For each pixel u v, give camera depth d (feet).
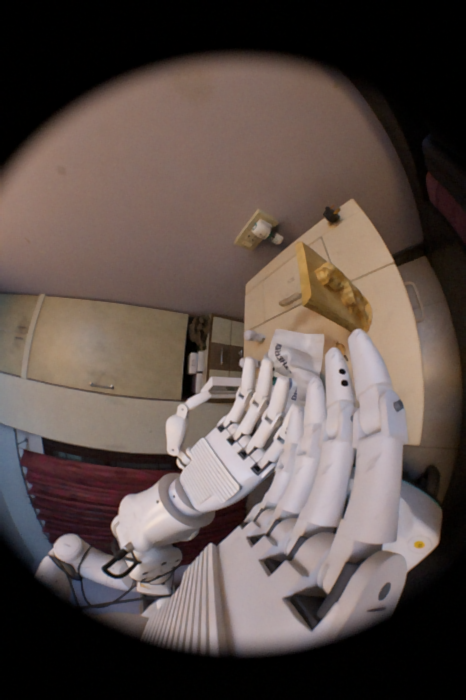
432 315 1.058
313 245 1.084
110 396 2.815
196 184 0.932
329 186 0.812
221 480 0.376
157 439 3.189
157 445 3.154
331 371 0.219
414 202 0.501
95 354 2.750
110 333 3.001
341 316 0.554
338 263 0.877
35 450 1.491
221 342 3.991
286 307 1.376
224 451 0.445
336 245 0.874
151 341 3.512
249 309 1.989
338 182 0.736
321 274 0.467
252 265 2.265
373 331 0.673
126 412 2.949
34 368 1.724
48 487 1.232
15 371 1.325
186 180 0.869
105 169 0.472
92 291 2.503
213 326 3.947
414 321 0.456
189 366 3.949
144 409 3.185
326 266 0.499
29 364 1.636
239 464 0.398
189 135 0.428
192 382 4.266
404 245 1.084
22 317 1.517
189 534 0.369
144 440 3.025
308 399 0.263
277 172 0.796
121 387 2.992
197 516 0.347
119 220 1.133
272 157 0.650
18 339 1.439
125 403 2.978
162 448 3.196
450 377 0.800
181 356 3.838
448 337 0.853
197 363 3.920
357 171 0.547
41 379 1.823
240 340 4.267
